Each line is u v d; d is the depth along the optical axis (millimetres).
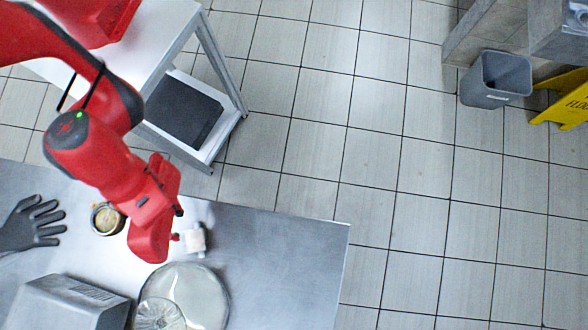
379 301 1552
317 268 726
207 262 729
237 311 708
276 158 1693
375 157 1693
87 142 402
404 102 1752
